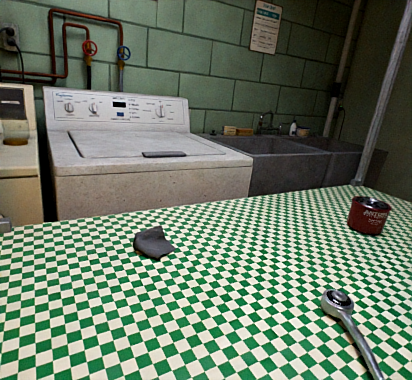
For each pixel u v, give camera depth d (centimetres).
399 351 43.4
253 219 83.4
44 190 153.7
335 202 104.6
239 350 40.7
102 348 38.9
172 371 36.8
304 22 197.8
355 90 232.4
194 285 53.1
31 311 43.6
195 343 41.1
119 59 144.5
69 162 79.2
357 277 60.8
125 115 135.3
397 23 202.0
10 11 122.7
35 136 106.3
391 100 209.4
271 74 199.3
